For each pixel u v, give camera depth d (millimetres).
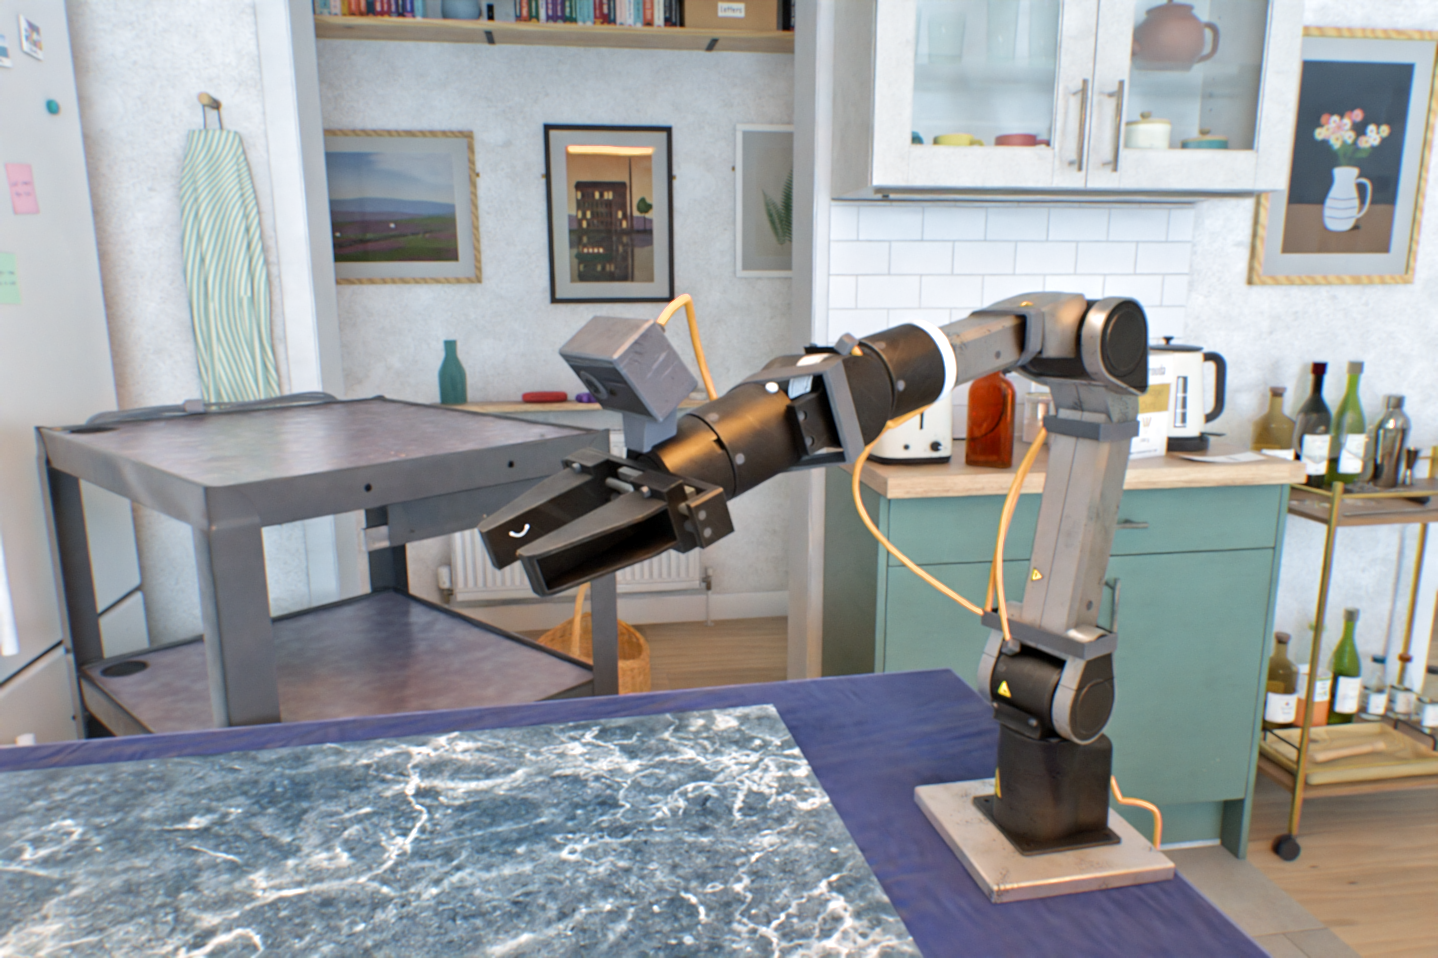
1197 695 2062
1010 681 791
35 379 1567
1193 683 2055
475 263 3322
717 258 3460
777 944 693
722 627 3645
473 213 3288
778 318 3537
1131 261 2267
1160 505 1958
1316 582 2533
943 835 822
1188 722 2073
